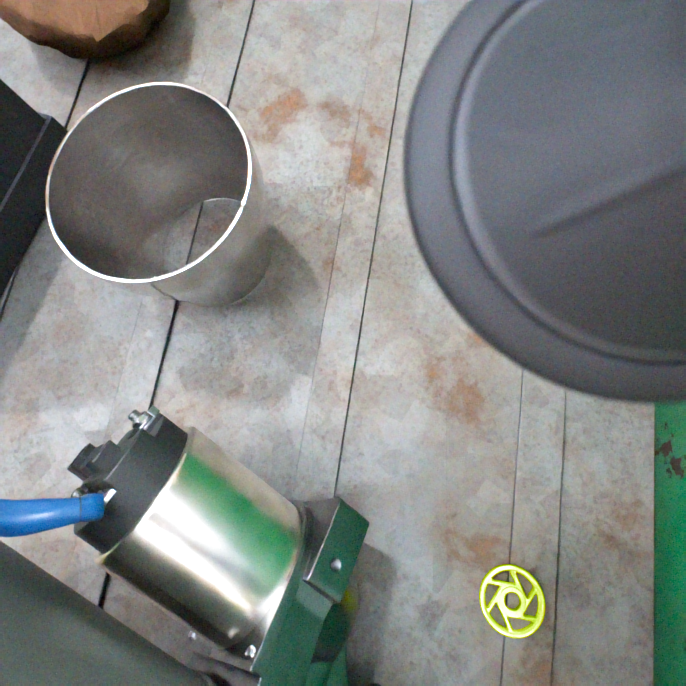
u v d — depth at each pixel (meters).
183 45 0.409
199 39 0.409
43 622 0.165
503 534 0.286
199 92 0.261
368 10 0.398
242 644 0.210
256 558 0.215
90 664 0.165
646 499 0.283
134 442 0.211
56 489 0.322
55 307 0.357
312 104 0.380
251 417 0.321
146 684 0.175
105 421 0.331
